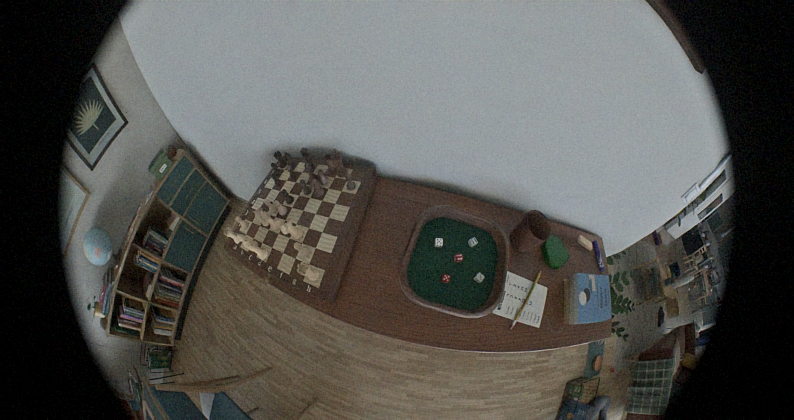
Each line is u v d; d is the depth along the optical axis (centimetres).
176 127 57.1
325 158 41.0
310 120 40.6
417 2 14.7
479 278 33.2
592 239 37.9
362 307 32.7
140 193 38.2
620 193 23.7
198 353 50.6
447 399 59.4
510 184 40.0
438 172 45.1
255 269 35.3
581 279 26.9
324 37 21.6
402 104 32.1
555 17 8.6
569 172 29.2
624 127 13.4
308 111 38.1
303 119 40.6
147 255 37.7
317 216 37.7
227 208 122.4
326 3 15.6
